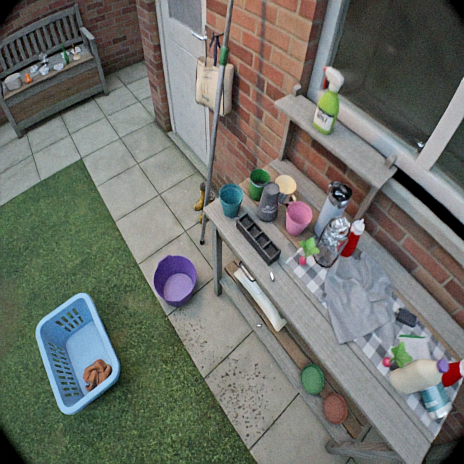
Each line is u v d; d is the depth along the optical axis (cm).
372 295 98.3
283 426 146.6
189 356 165.2
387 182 96.1
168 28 197.2
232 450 139.2
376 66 212.5
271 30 111.6
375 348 89.9
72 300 154.1
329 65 109.4
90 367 151.3
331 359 87.8
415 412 78.4
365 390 82.6
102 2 285.7
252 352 168.4
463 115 73.0
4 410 135.8
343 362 87.3
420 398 80.8
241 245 110.1
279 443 141.8
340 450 121.7
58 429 136.6
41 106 268.4
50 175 241.1
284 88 121.6
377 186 86.4
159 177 245.0
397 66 198.1
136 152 261.7
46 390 147.1
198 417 147.4
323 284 102.4
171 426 143.9
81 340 165.2
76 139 269.8
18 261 191.8
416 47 179.1
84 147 263.3
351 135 99.8
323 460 137.3
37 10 240.7
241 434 143.7
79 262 195.1
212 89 144.8
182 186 240.5
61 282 185.6
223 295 187.7
